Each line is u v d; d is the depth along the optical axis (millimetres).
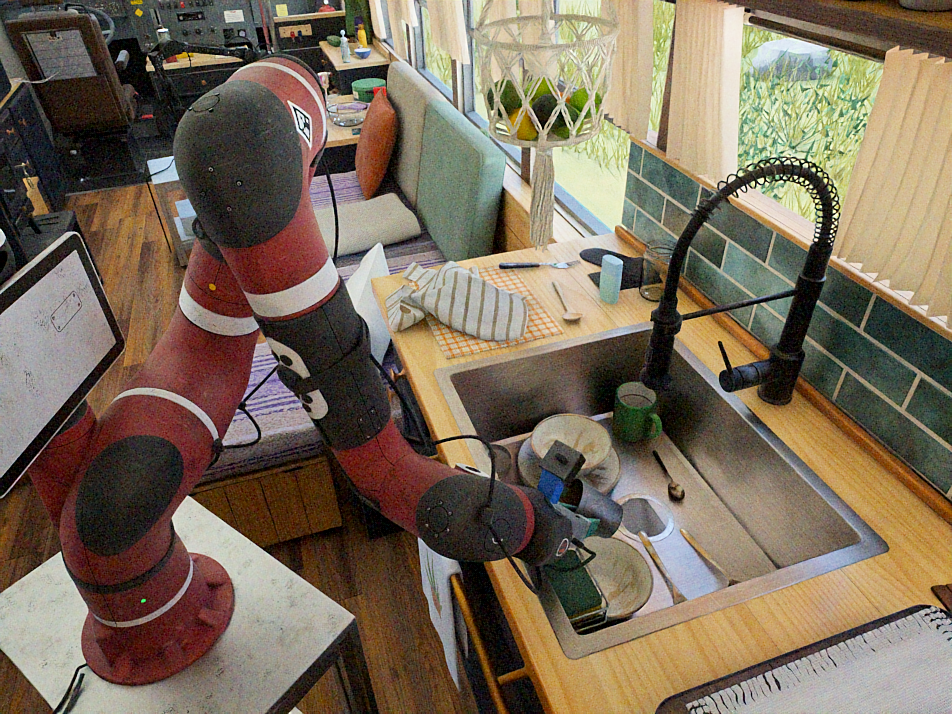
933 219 825
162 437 746
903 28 664
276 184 547
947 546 887
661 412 1355
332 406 682
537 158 1351
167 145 5050
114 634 880
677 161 1365
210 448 806
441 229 2432
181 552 904
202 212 554
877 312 971
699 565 1109
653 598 1063
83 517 733
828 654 718
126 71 5180
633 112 1434
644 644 793
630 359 1345
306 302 608
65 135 4321
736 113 1137
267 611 974
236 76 608
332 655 951
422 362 1253
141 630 881
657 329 956
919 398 934
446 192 2340
